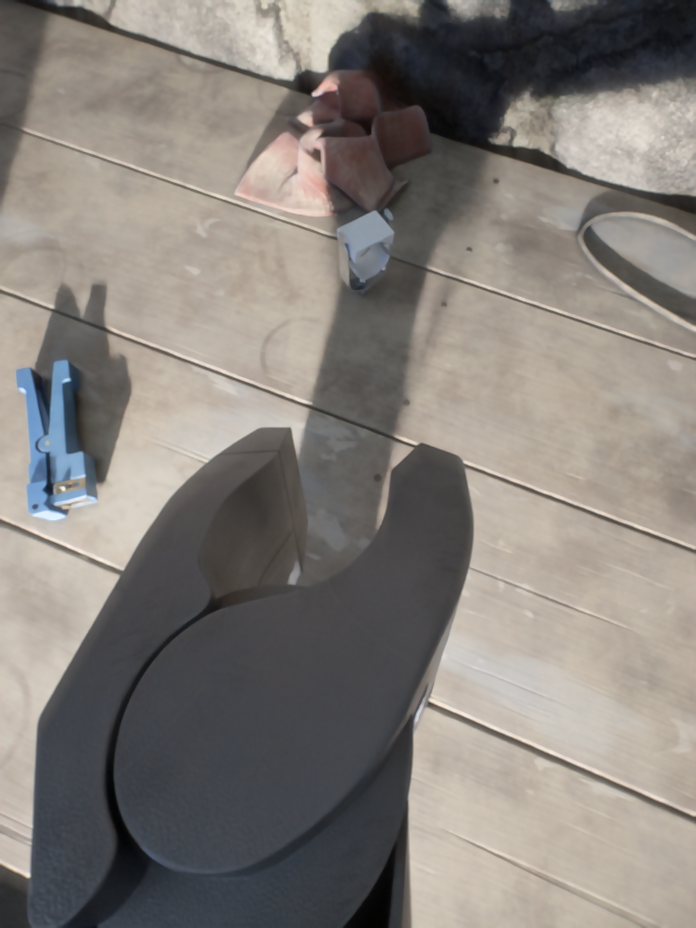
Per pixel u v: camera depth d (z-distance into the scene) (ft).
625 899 0.843
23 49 1.541
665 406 1.183
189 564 0.307
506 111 1.413
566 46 1.240
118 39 1.576
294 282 1.271
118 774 0.213
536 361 1.214
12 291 1.229
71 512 1.039
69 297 1.228
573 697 0.950
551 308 1.274
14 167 1.371
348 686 0.242
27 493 0.975
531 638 0.985
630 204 1.410
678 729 0.938
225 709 0.234
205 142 1.433
